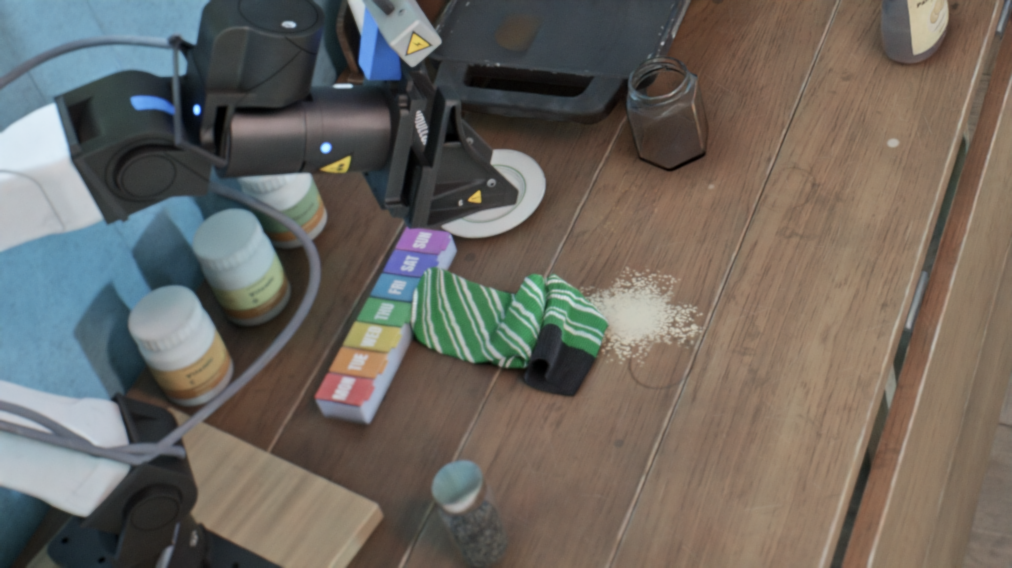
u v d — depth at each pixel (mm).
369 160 1162
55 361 1414
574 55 1654
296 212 1556
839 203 1539
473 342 1471
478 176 1207
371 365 1439
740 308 1467
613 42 1661
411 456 1398
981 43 1666
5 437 1153
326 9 1737
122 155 1068
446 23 1704
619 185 1588
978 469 1706
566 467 1372
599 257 1528
